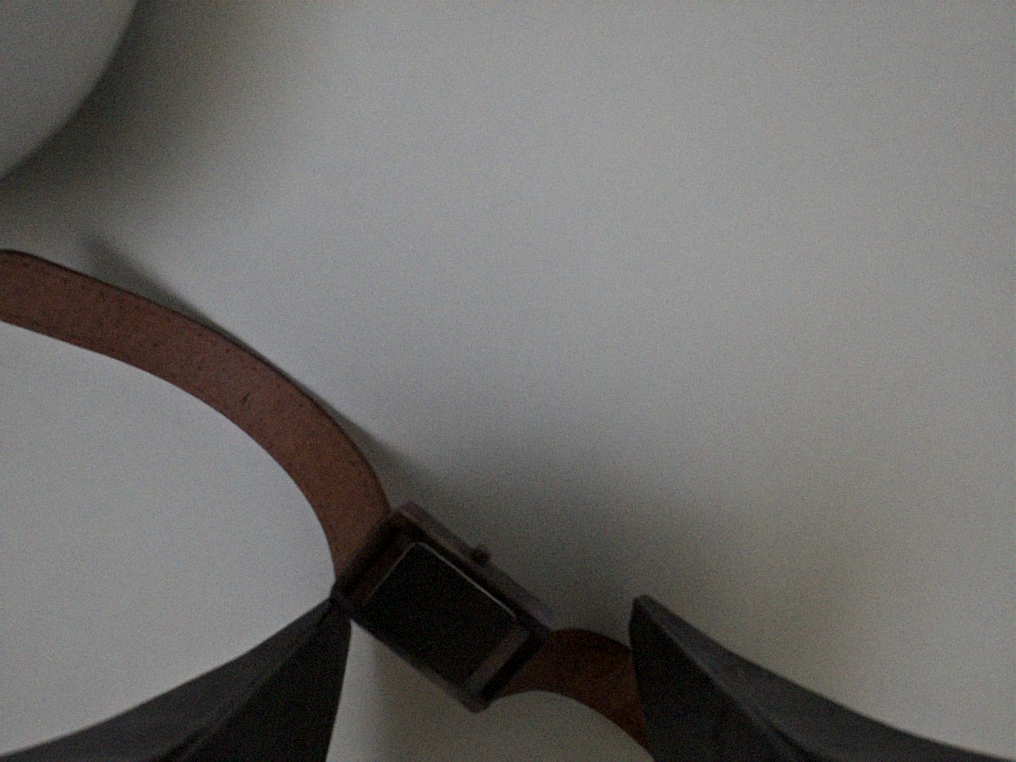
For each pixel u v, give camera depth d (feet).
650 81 0.445
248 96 0.480
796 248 0.447
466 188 0.469
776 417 0.463
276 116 0.479
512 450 0.490
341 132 0.475
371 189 0.478
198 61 0.481
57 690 0.566
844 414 0.458
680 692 0.363
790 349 0.456
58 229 0.511
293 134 0.479
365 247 0.484
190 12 0.477
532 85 0.455
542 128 0.458
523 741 0.519
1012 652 0.465
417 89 0.464
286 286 0.495
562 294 0.471
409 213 0.476
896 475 0.459
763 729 0.262
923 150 0.430
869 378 0.452
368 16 0.462
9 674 0.570
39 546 0.550
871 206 0.438
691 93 0.443
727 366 0.463
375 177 0.476
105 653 0.556
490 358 0.483
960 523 0.458
